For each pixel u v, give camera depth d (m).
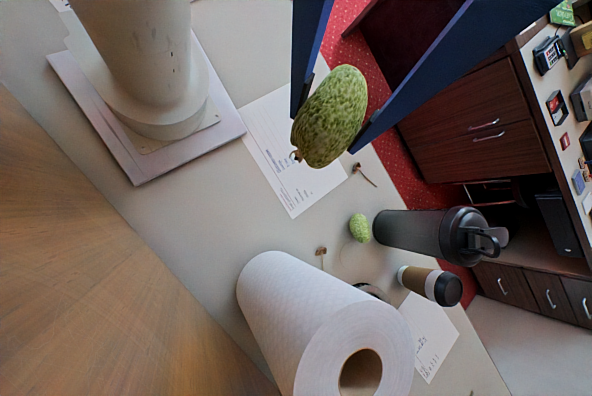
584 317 1.432
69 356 0.103
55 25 0.301
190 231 0.359
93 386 0.103
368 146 0.489
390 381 0.205
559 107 1.051
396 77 1.544
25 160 0.195
